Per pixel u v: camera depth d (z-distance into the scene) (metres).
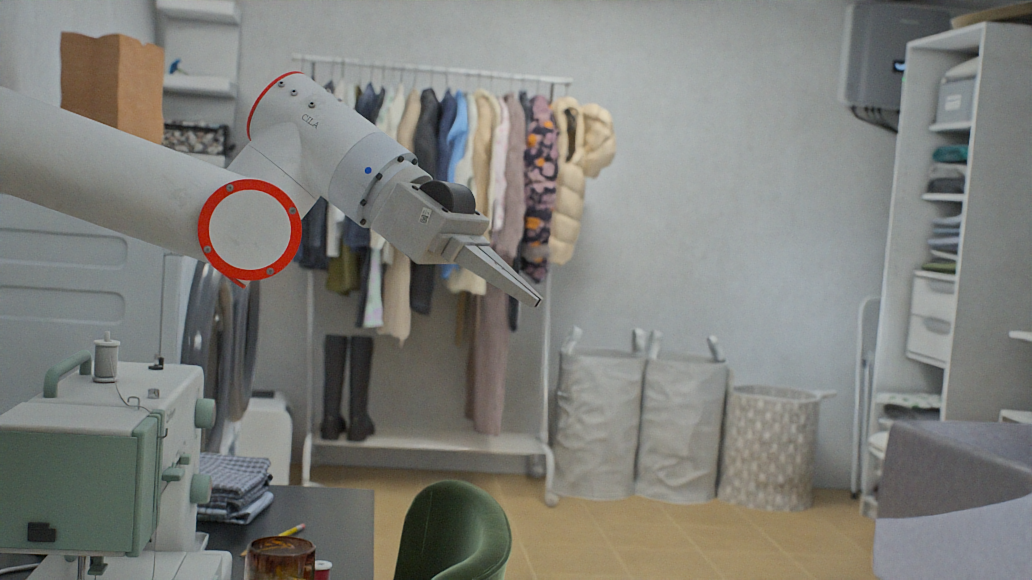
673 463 5.025
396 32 5.098
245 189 0.910
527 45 5.170
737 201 5.344
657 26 5.231
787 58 5.314
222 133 4.804
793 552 4.417
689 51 5.258
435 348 5.238
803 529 4.756
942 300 4.715
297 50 5.055
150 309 2.112
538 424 5.324
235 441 3.234
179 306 2.128
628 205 5.286
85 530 1.059
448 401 5.266
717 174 5.322
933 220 4.908
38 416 1.085
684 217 5.321
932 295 4.801
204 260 0.938
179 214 0.905
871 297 5.404
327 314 5.168
